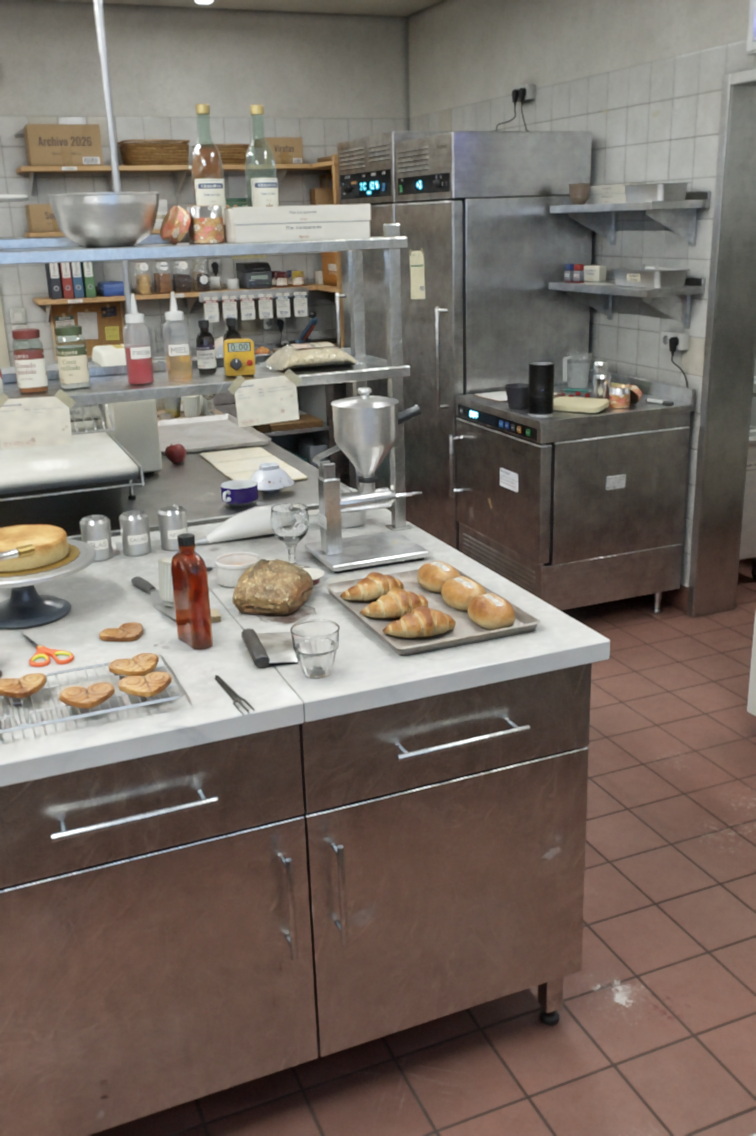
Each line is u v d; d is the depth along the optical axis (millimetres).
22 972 1717
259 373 2539
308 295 6148
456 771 1943
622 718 3640
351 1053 2220
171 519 2557
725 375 4234
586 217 4590
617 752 3412
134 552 2546
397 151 4885
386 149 4991
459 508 4819
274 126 6085
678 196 4074
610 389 4266
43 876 1685
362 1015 2016
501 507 4445
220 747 1743
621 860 2847
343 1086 2137
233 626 2087
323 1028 1988
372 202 5236
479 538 4703
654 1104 2073
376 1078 2154
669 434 4297
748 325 4209
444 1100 2096
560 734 2014
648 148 4368
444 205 4526
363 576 2355
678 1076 2137
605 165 4649
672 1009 2315
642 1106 2069
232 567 2286
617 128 4535
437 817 1955
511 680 1934
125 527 2530
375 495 2442
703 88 4024
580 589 4340
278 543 2616
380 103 6285
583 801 2083
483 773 1969
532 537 4240
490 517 4550
